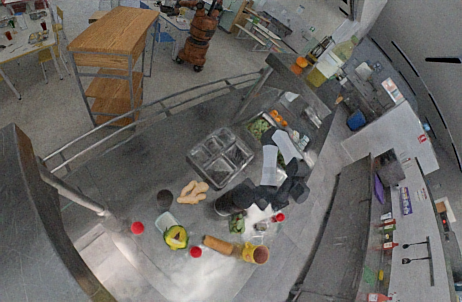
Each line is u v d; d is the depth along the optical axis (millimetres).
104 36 739
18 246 67
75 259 115
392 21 1566
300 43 6135
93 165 545
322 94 636
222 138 927
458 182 2178
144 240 525
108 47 715
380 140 3007
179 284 499
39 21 831
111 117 1430
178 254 558
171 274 506
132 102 1201
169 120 823
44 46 802
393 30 1819
